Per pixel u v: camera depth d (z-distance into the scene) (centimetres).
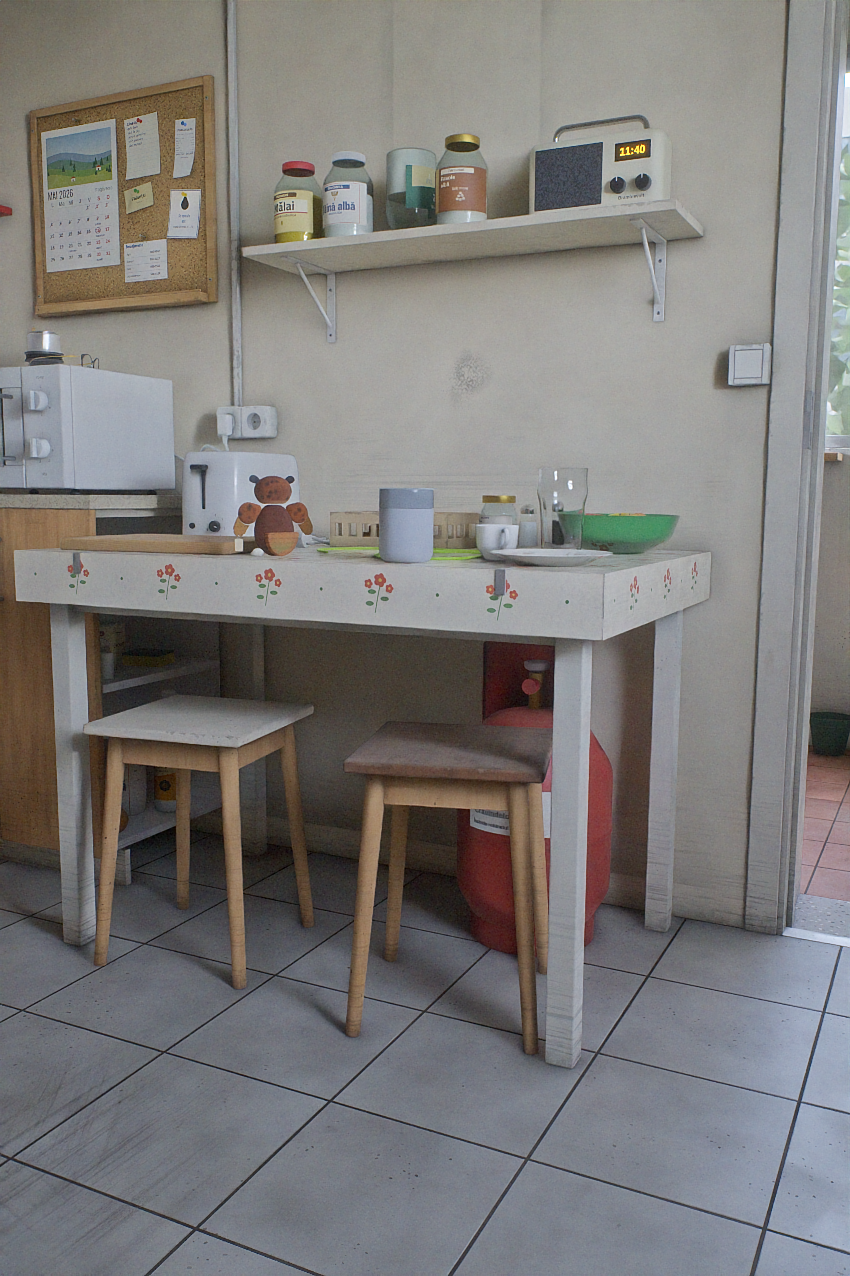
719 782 213.6
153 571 180.1
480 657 233.4
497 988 188.0
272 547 178.7
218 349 253.8
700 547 209.7
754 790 209.7
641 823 221.8
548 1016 162.0
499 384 224.0
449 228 201.3
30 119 268.3
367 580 162.1
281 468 230.6
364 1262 120.7
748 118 196.6
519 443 223.6
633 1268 120.1
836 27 192.4
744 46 195.5
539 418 221.0
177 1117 148.4
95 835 228.2
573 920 158.3
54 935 209.0
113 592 184.5
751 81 195.7
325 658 250.9
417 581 158.4
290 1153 140.5
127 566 182.4
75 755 199.4
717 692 211.7
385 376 235.4
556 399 219.0
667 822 209.3
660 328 208.1
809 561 205.3
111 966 195.5
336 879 240.5
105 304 261.3
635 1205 130.7
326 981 190.2
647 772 219.9
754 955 202.3
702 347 205.1
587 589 147.1
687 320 205.7
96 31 258.3
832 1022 176.7
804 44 190.1
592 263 212.4
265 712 200.8
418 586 158.5
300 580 167.4
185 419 260.4
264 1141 143.1
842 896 232.5
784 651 204.0
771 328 199.2
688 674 213.8
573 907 158.1
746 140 197.2
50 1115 148.7
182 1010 179.1
